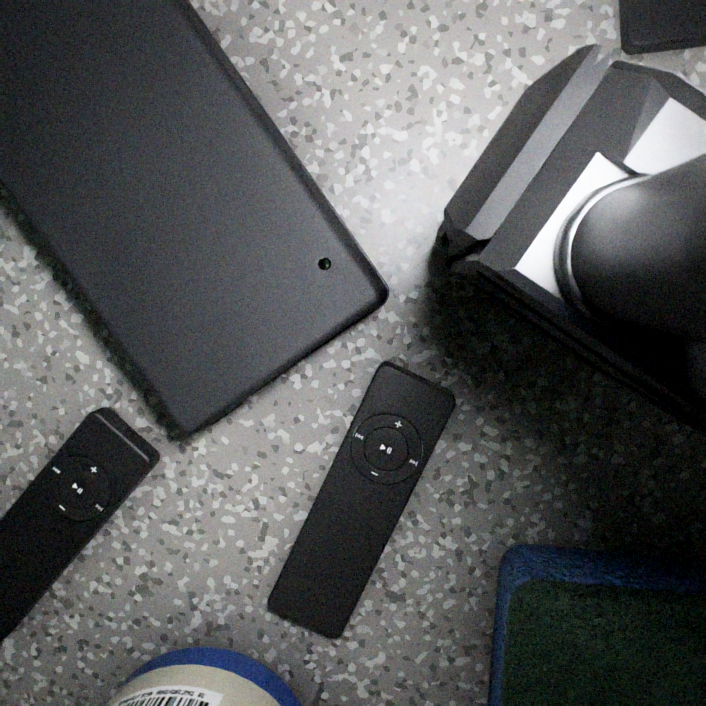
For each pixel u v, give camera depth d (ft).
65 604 0.732
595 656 0.574
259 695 0.653
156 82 0.529
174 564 0.714
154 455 0.685
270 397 0.682
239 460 0.693
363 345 0.666
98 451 0.676
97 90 0.534
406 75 0.631
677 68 0.608
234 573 0.709
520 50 0.619
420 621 0.696
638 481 0.657
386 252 0.653
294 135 0.647
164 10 0.522
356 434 0.647
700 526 0.657
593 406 0.652
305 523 0.665
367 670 0.708
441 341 0.658
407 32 0.626
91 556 0.722
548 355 0.650
